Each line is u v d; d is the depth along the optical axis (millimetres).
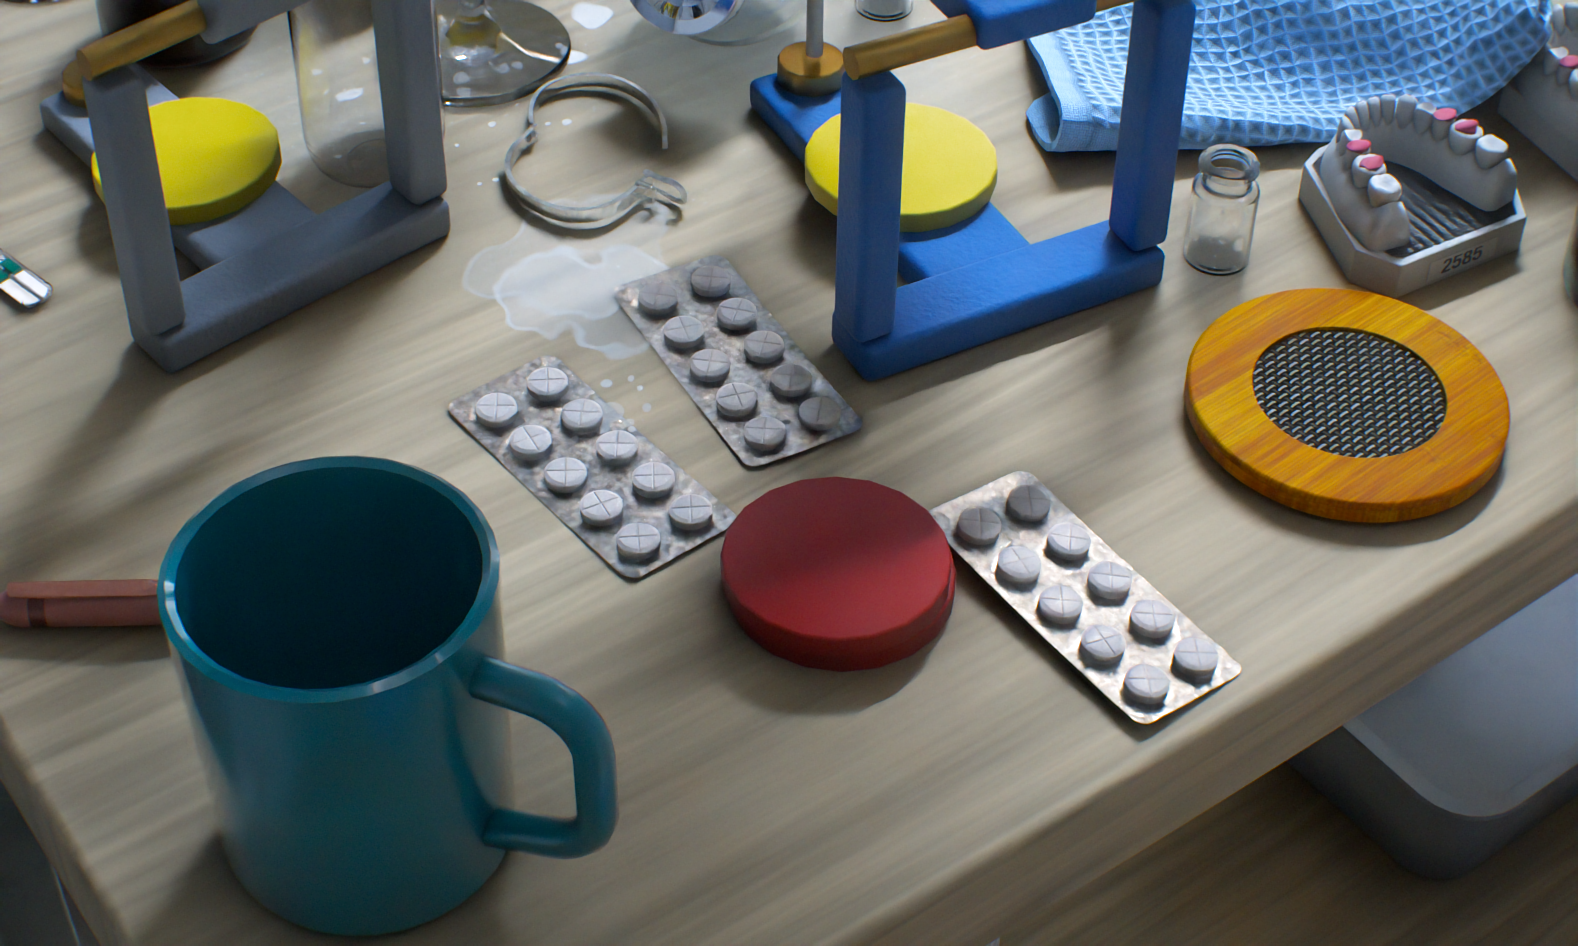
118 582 675
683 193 819
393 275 797
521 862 623
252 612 611
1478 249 801
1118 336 778
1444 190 815
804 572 681
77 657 672
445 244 810
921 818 635
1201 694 665
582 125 860
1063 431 745
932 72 886
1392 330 767
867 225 721
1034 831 633
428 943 604
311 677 638
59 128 844
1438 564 705
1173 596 695
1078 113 835
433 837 584
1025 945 1382
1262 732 678
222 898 612
